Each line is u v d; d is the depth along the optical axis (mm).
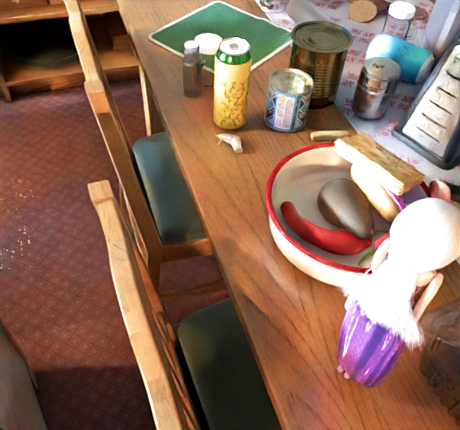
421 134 794
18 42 2093
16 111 1982
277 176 676
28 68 2015
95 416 1217
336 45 809
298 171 732
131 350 1336
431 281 373
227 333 884
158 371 449
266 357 562
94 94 713
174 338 922
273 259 654
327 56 795
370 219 633
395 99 912
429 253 335
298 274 640
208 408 811
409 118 803
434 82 741
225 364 849
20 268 1491
